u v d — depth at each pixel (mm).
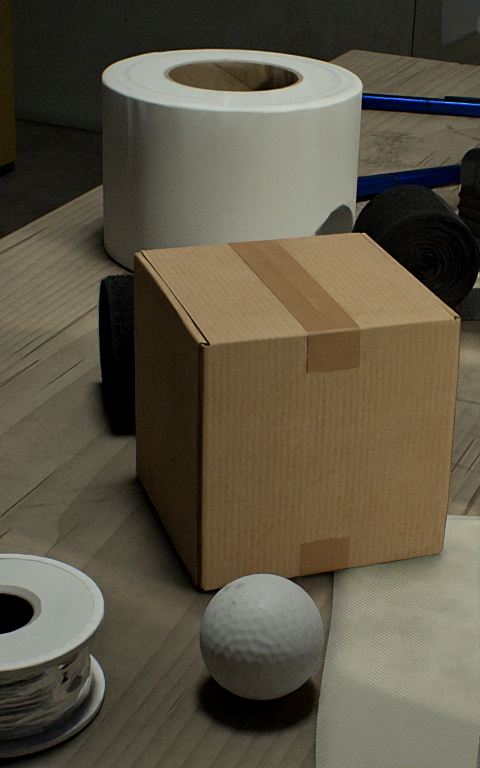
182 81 949
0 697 500
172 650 566
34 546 627
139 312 645
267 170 874
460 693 548
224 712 533
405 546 626
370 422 596
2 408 741
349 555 618
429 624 587
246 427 578
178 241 890
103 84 905
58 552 624
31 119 4415
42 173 3975
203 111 857
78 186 3892
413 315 593
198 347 561
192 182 875
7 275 903
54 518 649
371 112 1289
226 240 886
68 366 790
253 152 868
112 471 689
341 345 579
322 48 4033
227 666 520
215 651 522
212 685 547
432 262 859
